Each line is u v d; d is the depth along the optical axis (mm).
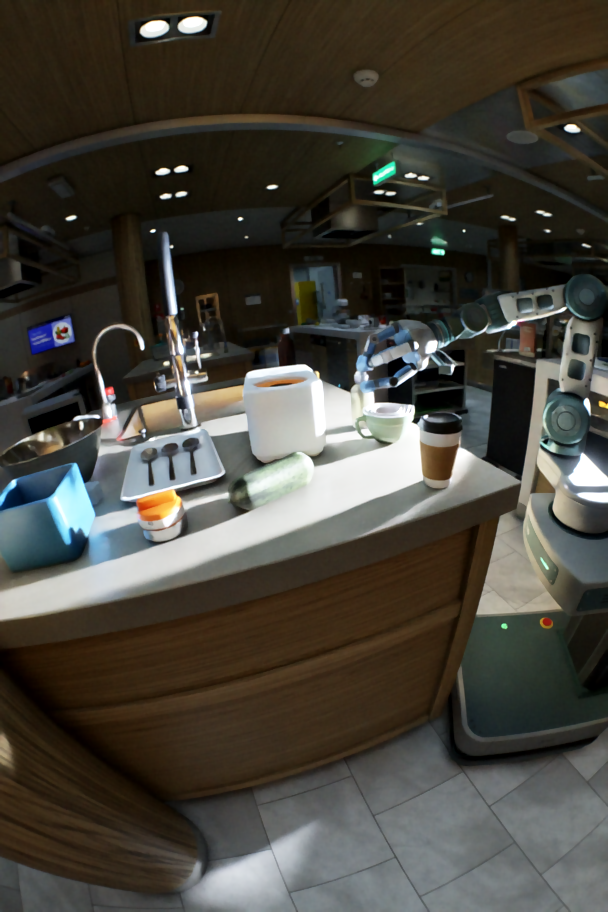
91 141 1102
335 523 475
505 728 690
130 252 2758
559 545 548
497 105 1117
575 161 1540
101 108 881
